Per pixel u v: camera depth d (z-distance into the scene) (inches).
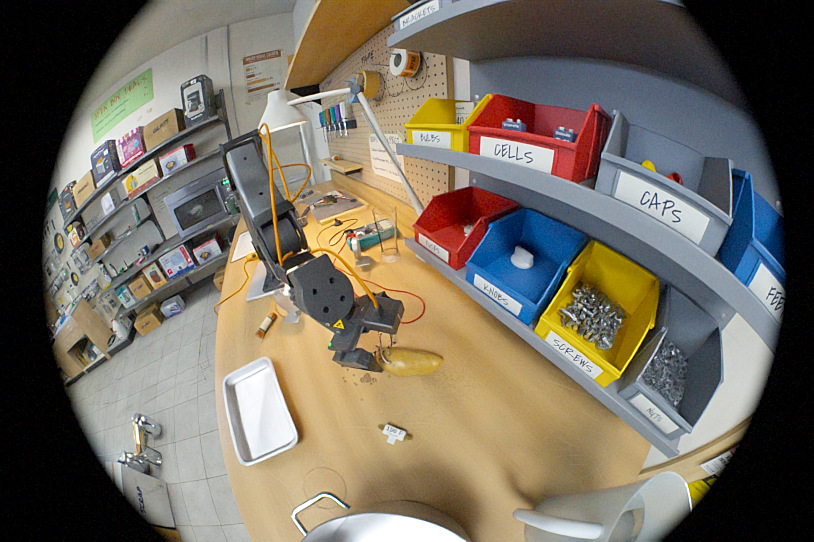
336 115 34.33
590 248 10.27
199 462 21.37
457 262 14.21
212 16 20.09
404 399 13.06
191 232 55.09
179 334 53.50
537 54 8.48
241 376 13.27
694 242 2.83
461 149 9.83
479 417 11.58
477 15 5.12
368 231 28.19
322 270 8.73
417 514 5.02
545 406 11.28
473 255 12.80
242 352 15.54
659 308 7.18
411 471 9.09
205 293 73.71
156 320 53.36
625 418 5.37
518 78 10.69
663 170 5.70
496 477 8.19
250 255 27.13
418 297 20.61
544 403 11.48
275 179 81.64
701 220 2.46
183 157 42.44
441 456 9.77
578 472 6.88
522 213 14.43
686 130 3.69
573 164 5.69
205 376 42.55
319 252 28.18
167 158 38.31
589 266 11.65
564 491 6.19
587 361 7.35
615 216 4.85
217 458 24.58
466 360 15.16
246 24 35.35
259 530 4.07
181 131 37.12
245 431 9.79
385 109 24.50
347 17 12.99
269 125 16.61
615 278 10.12
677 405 4.03
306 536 3.27
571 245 12.57
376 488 8.17
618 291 10.10
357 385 13.94
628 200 4.60
